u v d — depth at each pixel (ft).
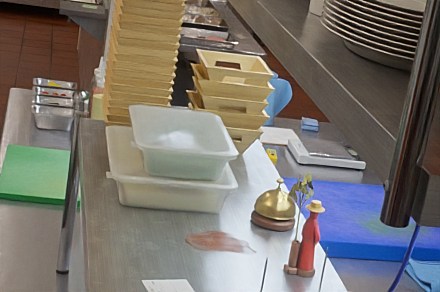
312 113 25.629
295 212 6.408
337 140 13.561
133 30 7.157
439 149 2.920
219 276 5.560
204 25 18.010
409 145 2.666
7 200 9.724
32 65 25.777
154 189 6.377
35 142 11.501
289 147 12.741
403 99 3.458
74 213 8.246
